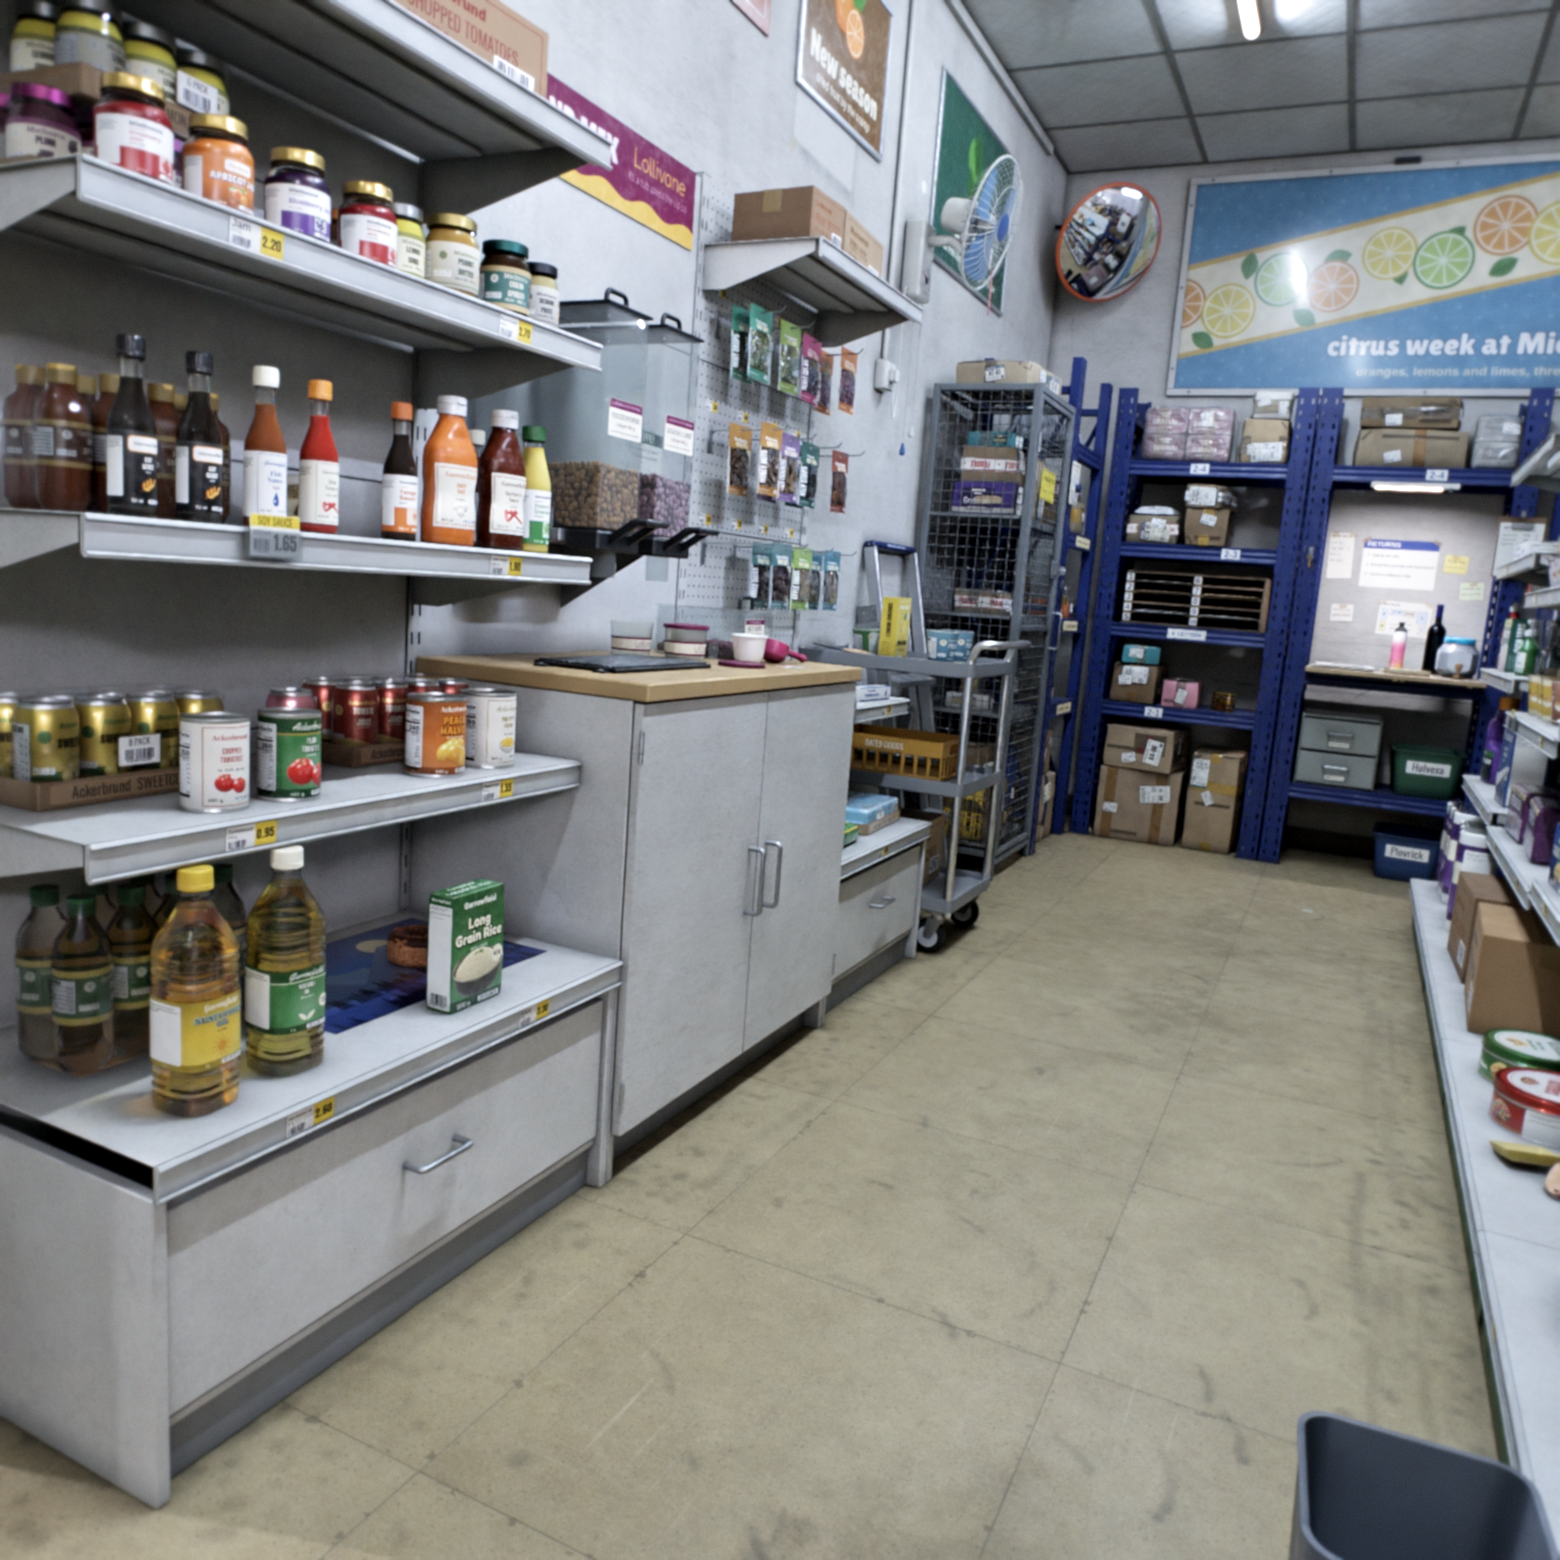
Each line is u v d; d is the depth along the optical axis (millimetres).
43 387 1349
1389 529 5223
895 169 3830
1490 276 4949
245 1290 1350
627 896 1946
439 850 2110
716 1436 1443
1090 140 5231
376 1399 1462
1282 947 3815
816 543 3665
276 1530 1253
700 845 2125
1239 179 5319
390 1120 1532
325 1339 1500
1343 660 5358
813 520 3624
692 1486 1360
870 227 3715
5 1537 1215
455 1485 1334
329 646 1915
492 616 2264
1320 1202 2142
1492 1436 1543
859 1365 1597
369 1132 1500
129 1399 1264
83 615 1538
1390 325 5129
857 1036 2782
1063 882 4491
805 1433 1460
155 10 1461
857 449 3853
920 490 4427
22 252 1409
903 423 4184
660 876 2012
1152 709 5295
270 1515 1272
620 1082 1991
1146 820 5368
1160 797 5328
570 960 1938
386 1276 1573
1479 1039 2567
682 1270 1787
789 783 2433
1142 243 5331
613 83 2467
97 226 1346
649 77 2576
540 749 1989
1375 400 4844
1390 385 5152
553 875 2004
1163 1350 1677
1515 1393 1367
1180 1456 1466
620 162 2425
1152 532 5233
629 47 2499
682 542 2268
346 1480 1329
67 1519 1245
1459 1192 2148
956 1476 1406
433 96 1649
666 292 2647
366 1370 1513
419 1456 1374
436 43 1468
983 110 4499
